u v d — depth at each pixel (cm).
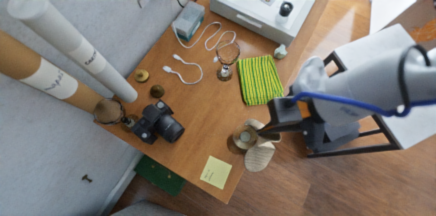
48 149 54.7
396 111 23.9
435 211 127.2
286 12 62.0
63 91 38.1
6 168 46.3
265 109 64.1
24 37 36.4
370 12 176.6
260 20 66.5
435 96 19.4
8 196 50.7
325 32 168.0
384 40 81.5
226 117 62.8
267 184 128.6
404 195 129.6
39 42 39.1
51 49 41.9
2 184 47.4
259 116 63.3
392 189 130.5
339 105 25.7
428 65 22.6
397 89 20.6
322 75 28.8
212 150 59.5
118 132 60.1
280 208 124.5
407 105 20.1
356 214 125.0
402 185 131.5
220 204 124.0
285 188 128.3
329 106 26.8
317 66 28.9
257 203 124.9
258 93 63.6
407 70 19.6
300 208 124.9
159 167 112.6
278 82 65.7
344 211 125.3
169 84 65.7
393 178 132.7
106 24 51.3
